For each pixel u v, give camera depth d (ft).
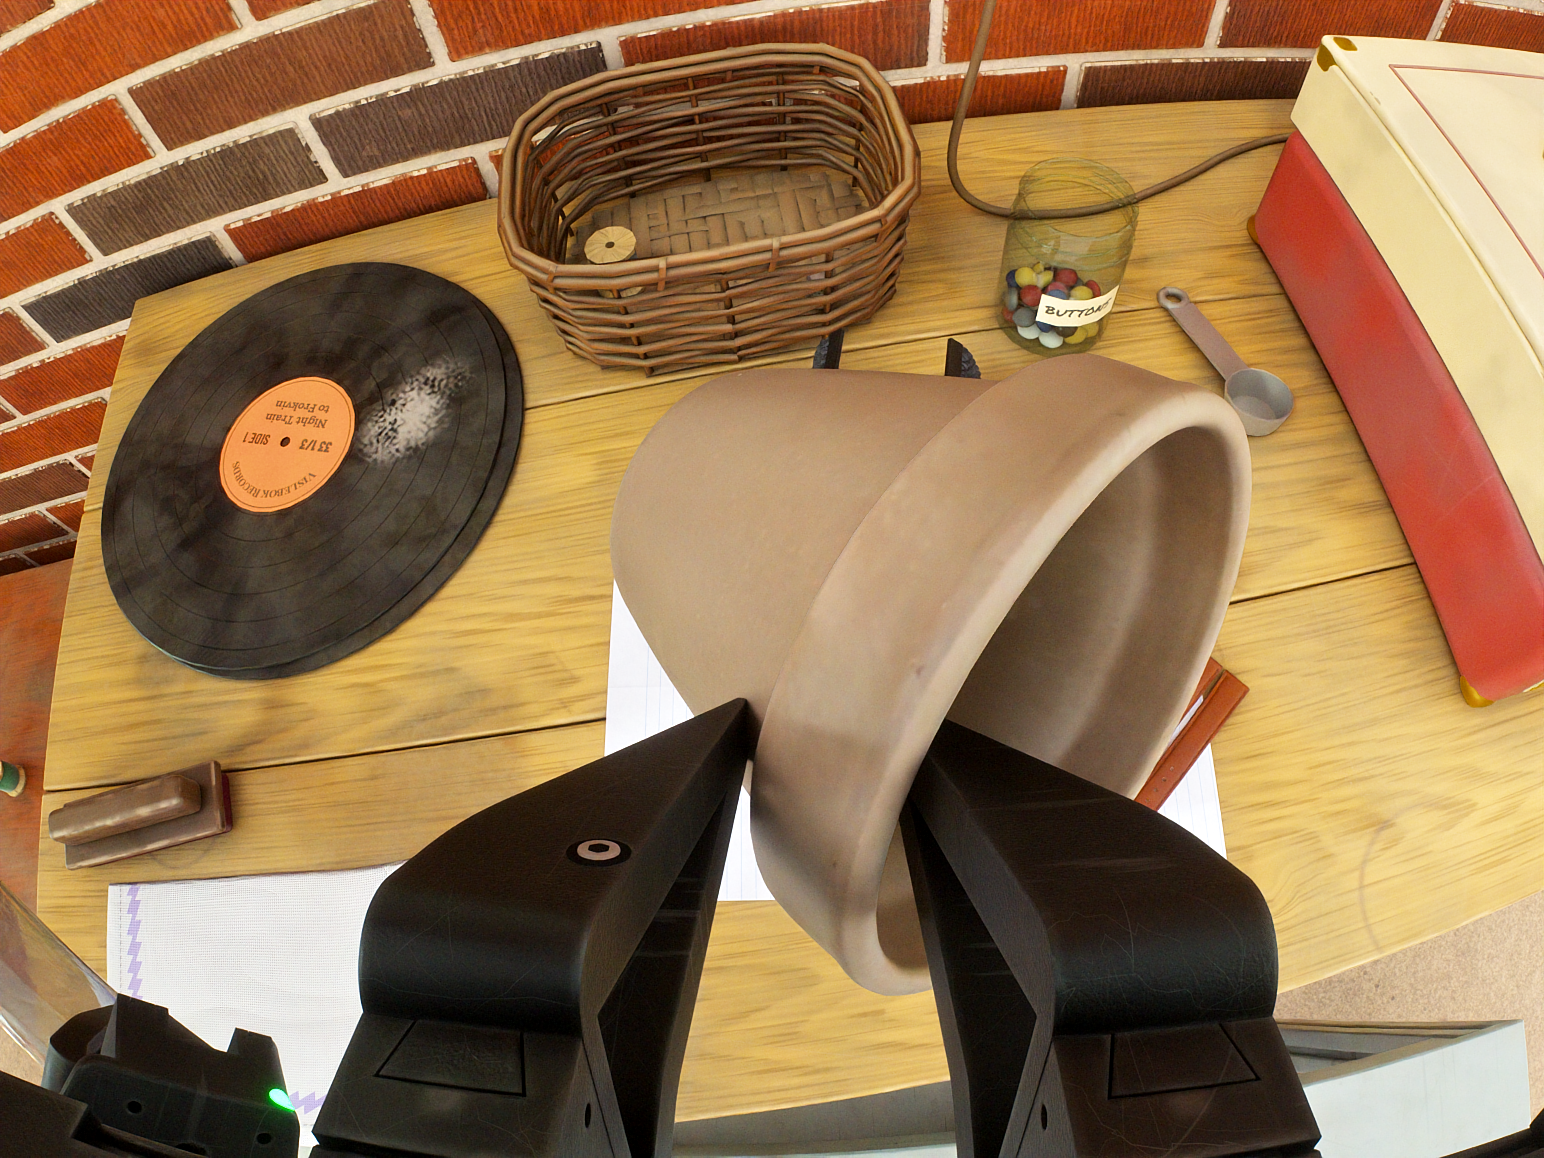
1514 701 1.363
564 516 1.657
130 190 1.792
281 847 1.427
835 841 0.380
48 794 1.488
